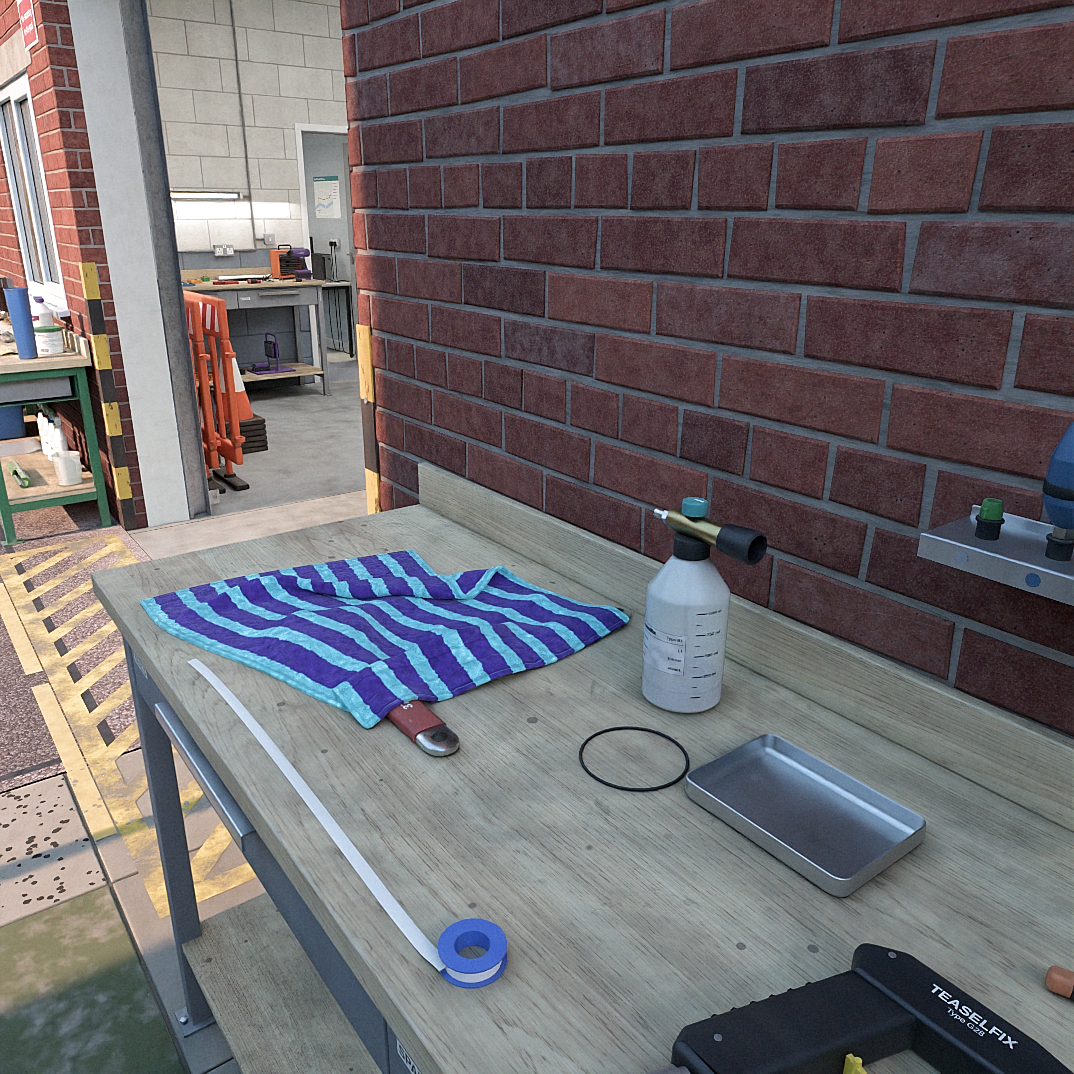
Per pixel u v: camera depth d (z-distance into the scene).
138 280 3.883
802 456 0.977
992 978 0.648
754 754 0.905
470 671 1.039
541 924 0.695
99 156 3.663
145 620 1.204
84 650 3.035
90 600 3.423
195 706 0.997
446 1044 0.595
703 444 1.092
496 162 1.318
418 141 1.468
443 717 0.978
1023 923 0.698
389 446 1.791
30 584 3.566
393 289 1.637
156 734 1.433
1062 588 0.696
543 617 1.202
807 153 0.896
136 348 3.956
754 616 1.057
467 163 1.377
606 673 1.072
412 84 1.448
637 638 1.161
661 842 0.786
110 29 3.562
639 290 1.127
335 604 1.245
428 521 1.592
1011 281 0.764
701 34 0.970
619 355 1.181
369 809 0.827
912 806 0.835
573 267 1.227
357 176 1.659
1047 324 0.749
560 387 1.297
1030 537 0.775
